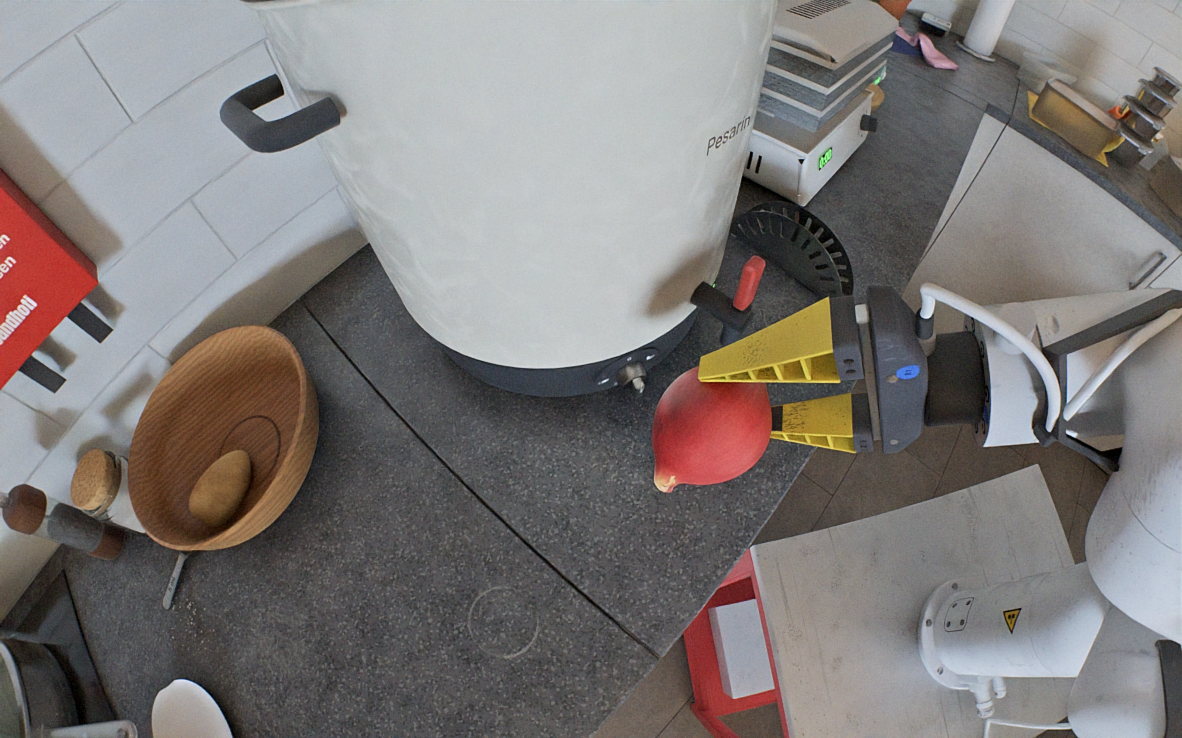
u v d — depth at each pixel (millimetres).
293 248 509
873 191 642
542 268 283
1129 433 131
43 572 352
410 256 293
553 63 173
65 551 371
